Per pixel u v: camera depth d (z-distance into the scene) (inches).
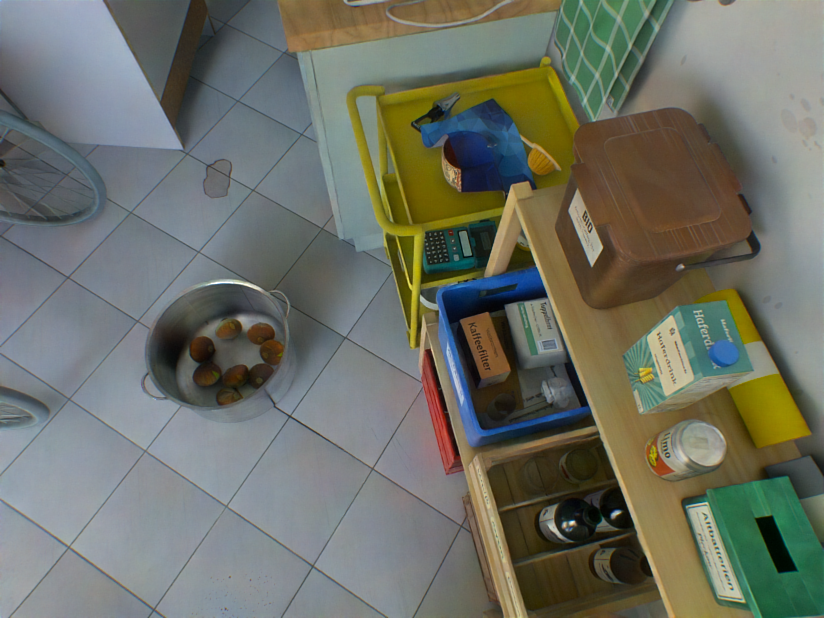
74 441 67.20
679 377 28.04
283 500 65.06
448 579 62.25
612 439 32.32
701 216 28.18
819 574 26.17
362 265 77.11
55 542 62.96
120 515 64.12
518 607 41.21
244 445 67.36
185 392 69.36
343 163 60.28
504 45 51.07
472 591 61.85
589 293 34.26
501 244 44.01
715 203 28.50
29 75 72.55
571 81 43.98
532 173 48.09
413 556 63.06
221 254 77.30
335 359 71.73
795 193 29.45
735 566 26.55
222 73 89.91
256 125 86.05
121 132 81.20
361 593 61.54
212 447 67.21
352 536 63.72
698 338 26.78
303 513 64.56
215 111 86.91
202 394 69.45
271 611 60.71
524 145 49.22
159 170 82.45
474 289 48.67
